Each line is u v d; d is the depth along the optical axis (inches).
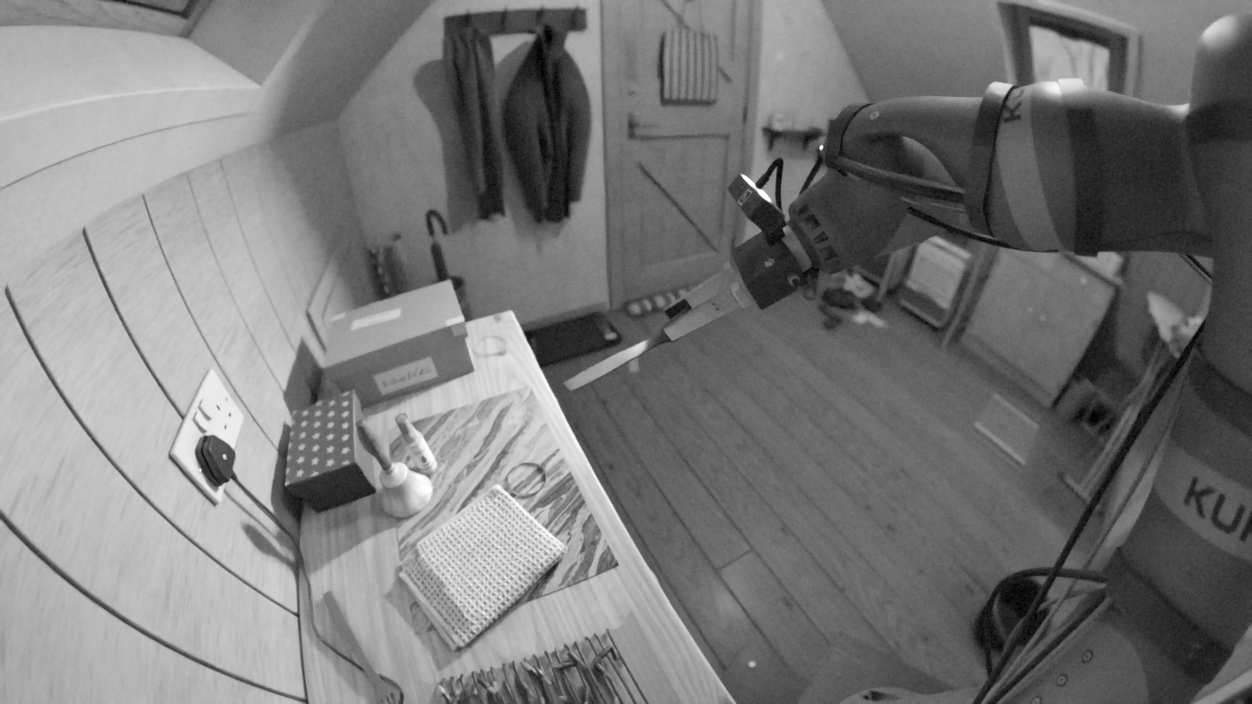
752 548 45.95
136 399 7.41
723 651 35.34
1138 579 2.64
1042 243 7.53
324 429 19.43
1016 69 46.00
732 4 63.21
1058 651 3.68
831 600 38.71
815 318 88.85
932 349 78.34
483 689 11.55
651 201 82.56
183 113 8.21
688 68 66.26
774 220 13.89
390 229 60.43
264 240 21.64
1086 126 4.49
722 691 12.11
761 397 68.45
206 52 10.79
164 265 10.10
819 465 55.85
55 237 3.31
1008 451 52.12
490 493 19.92
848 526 46.86
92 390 5.10
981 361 73.97
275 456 17.54
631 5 56.23
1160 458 24.52
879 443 58.17
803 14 69.03
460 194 63.34
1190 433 2.47
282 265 24.71
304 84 22.23
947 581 37.03
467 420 24.78
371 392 25.04
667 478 55.57
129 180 6.80
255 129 18.36
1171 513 2.48
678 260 94.02
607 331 83.92
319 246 34.49
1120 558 3.54
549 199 68.01
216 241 15.02
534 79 53.68
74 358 4.38
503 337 32.06
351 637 12.54
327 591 14.39
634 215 81.72
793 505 50.64
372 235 59.31
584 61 59.43
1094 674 2.39
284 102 20.64
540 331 84.88
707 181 85.88
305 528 17.09
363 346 23.89
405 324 25.95
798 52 74.70
